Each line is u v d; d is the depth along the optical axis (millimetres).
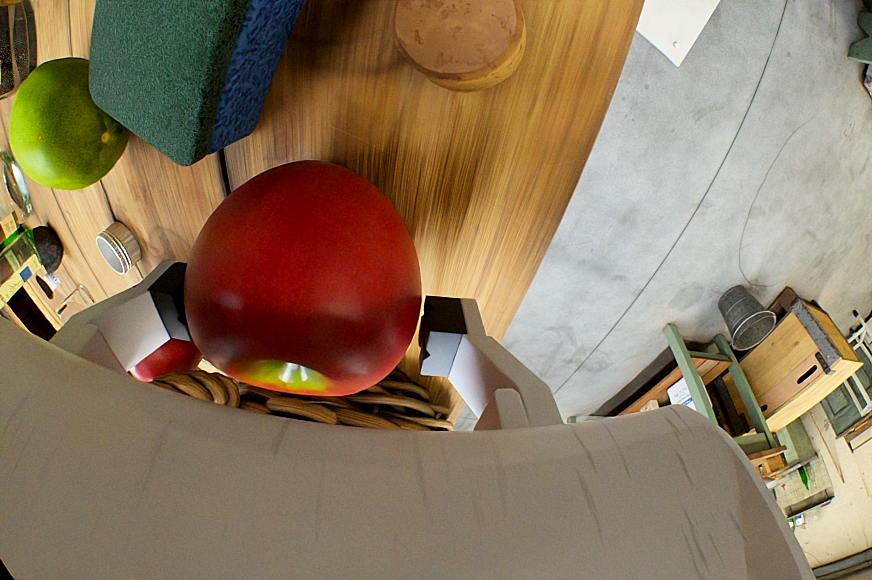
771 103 588
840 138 528
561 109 75
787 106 568
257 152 90
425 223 104
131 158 91
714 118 694
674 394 1253
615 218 997
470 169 90
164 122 52
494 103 76
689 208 918
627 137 807
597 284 1201
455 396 183
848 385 1037
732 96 628
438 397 186
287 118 82
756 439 800
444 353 75
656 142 797
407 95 77
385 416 136
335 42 67
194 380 95
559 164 85
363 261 57
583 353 1515
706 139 746
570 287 1227
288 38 65
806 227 828
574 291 1239
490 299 124
